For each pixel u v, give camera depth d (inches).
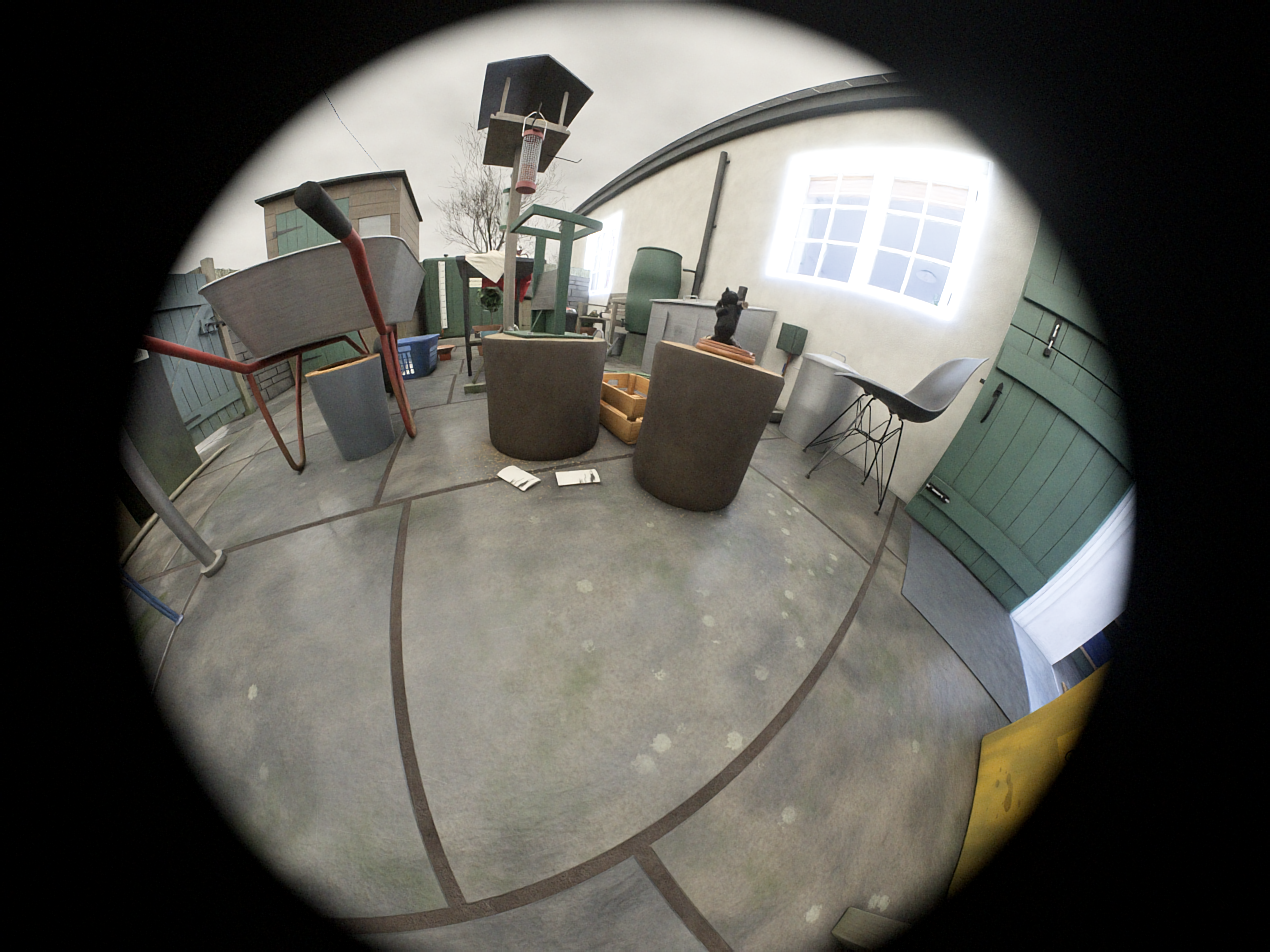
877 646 14.19
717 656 13.78
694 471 21.90
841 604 17.58
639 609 15.83
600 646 13.54
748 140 30.85
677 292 76.31
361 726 6.60
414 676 9.67
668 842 5.85
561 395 23.61
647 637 14.38
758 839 5.58
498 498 21.84
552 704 10.59
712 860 5.02
